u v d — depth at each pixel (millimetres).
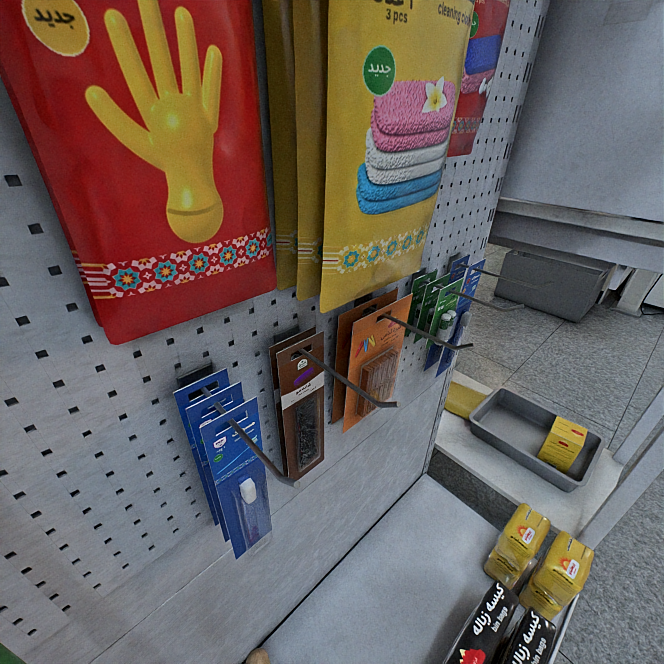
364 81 196
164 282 203
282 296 332
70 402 237
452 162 439
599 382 1531
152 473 312
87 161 153
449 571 770
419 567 776
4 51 131
